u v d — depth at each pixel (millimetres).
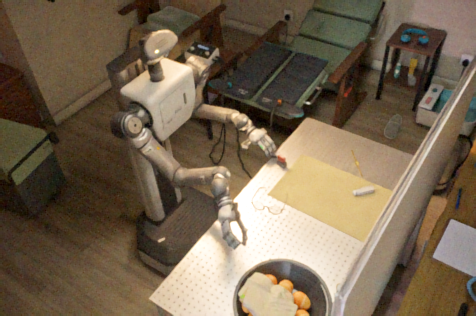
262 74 3074
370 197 2081
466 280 1656
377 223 1131
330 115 3747
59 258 2875
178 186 2101
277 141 3552
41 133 2972
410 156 2259
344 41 3619
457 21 3559
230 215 1783
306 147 2335
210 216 2726
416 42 3487
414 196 1433
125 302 2643
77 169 3423
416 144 3464
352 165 2231
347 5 3696
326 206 2053
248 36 4685
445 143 1661
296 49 3740
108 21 3875
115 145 3594
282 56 3197
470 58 3647
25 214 3138
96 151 3554
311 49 3695
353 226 1971
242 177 3296
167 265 2592
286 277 1782
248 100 2972
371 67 4187
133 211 3115
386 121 3664
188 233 2644
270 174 2211
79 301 2662
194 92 2163
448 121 1450
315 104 3858
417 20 3720
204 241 1950
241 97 2962
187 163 3421
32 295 2703
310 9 3807
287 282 1732
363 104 3829
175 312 1730
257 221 2013
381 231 1114
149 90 1969
